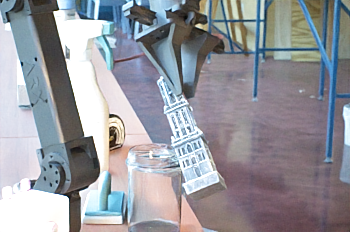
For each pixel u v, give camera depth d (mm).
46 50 1233
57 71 1242
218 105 6946
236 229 4312
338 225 4389
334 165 5404
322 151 5707
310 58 9002
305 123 6430
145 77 7992
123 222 1351
